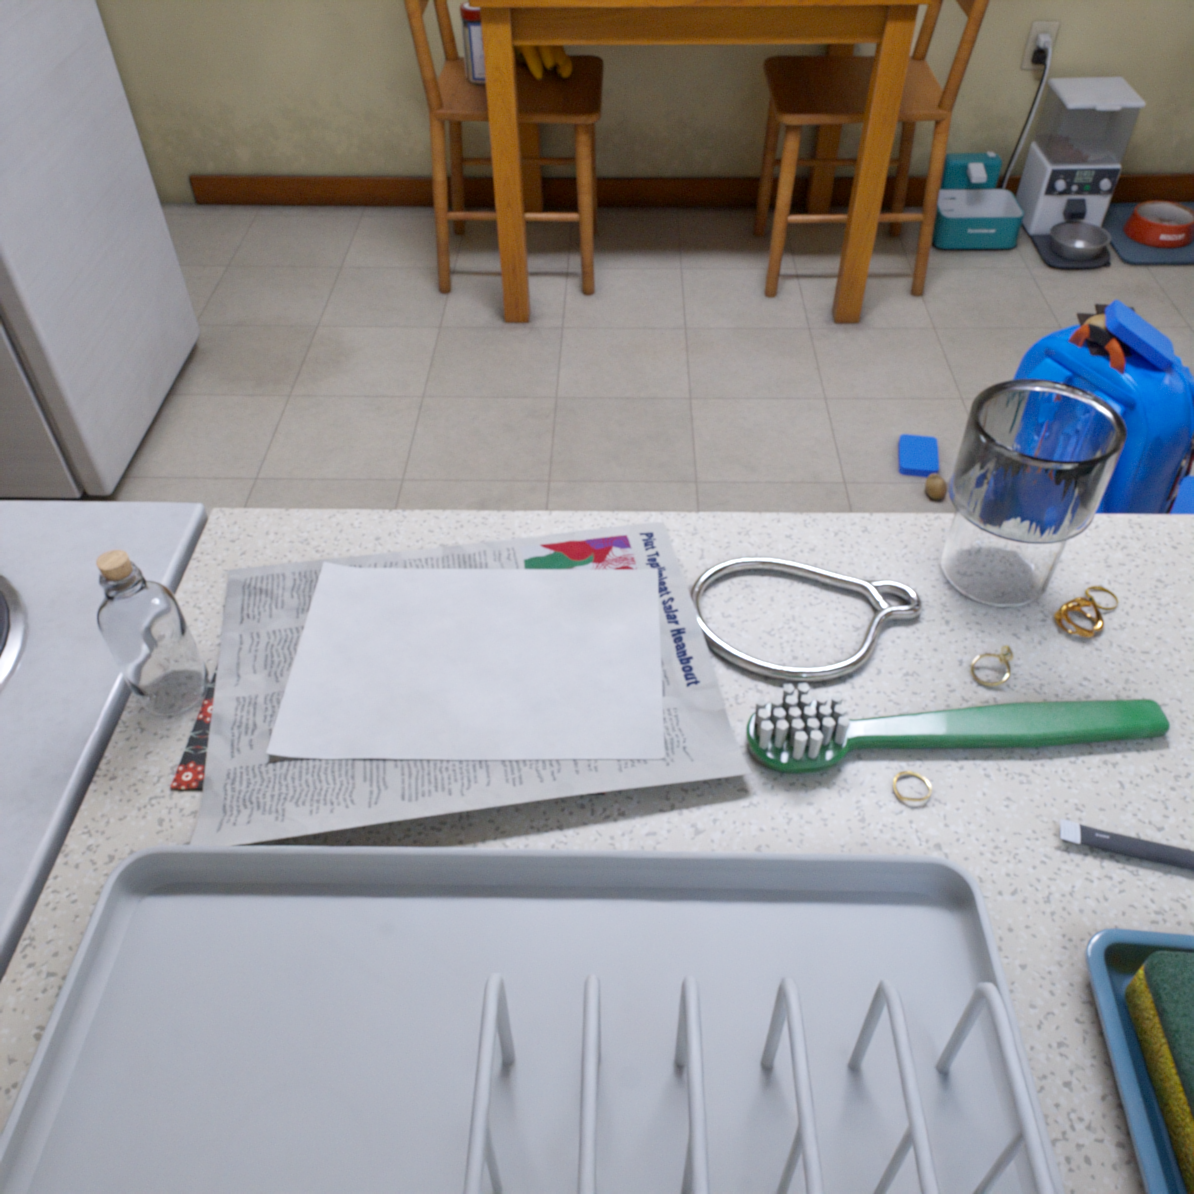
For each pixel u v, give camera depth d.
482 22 2.166
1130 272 2.790
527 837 0.527
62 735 0.570
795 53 2.813
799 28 2.181
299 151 3.020
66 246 1.926
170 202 3.135
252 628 0.628
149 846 0.525
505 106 2.279
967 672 0.602
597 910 0.492
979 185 2.936
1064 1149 0.424
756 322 2.634
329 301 2.723
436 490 2.169
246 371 2.491
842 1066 0.442
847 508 2.117
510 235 2.481
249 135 2.993
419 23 2.308
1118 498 1.746
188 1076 0.441
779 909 0.492
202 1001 0.464
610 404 2.385
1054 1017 0.461
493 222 3.039
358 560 0.671
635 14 2.168
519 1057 0.445
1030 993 0.469
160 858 0.502
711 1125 0.425
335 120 2.958
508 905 0.495
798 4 2.114
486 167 3.039
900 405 2.372
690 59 2.828
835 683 0.597
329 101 2.923
